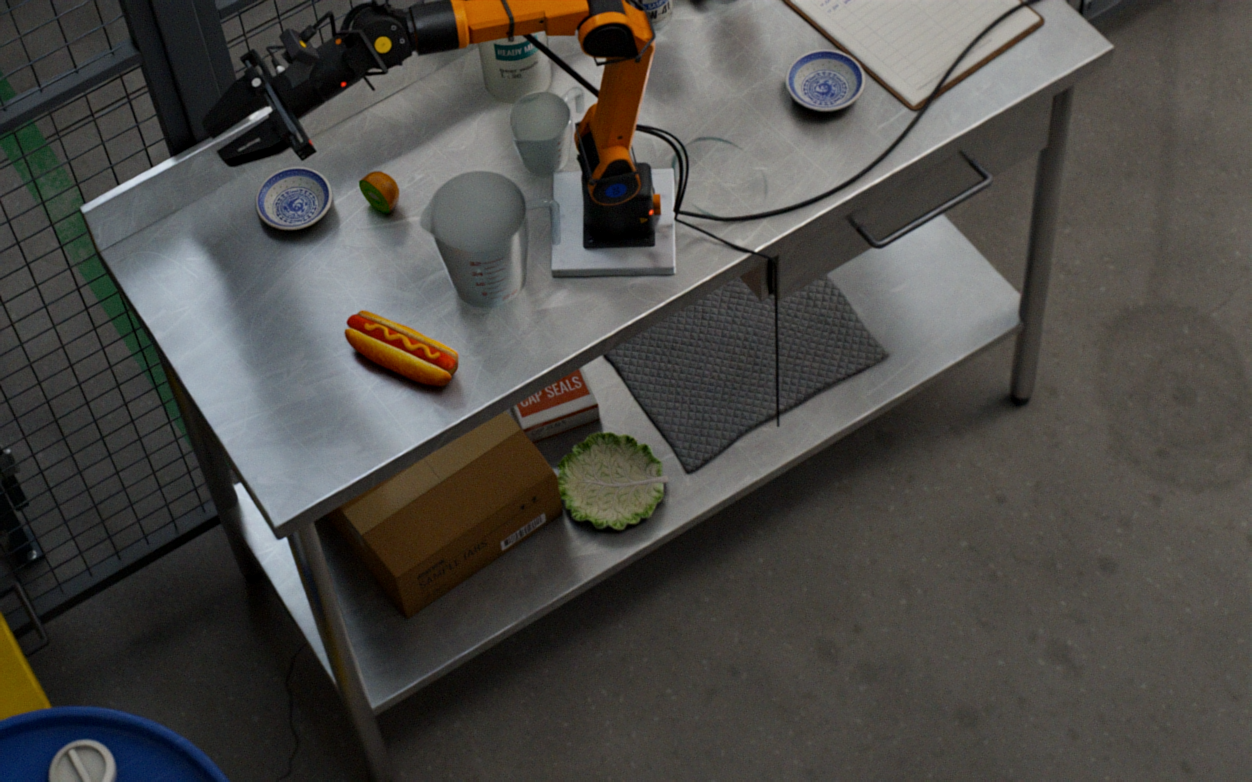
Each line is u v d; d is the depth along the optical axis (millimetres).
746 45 3290
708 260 3091
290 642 3848
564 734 3687
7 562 4013
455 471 3561
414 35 2767
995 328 3718
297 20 4631
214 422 3056
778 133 3194
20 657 3252
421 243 3174
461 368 3049
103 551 3998
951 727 3602
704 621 3763
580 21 2781
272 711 3782
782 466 3634
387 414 3025
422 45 2767
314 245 3198
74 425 4155
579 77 2967
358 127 3306
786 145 3181
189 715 3799
